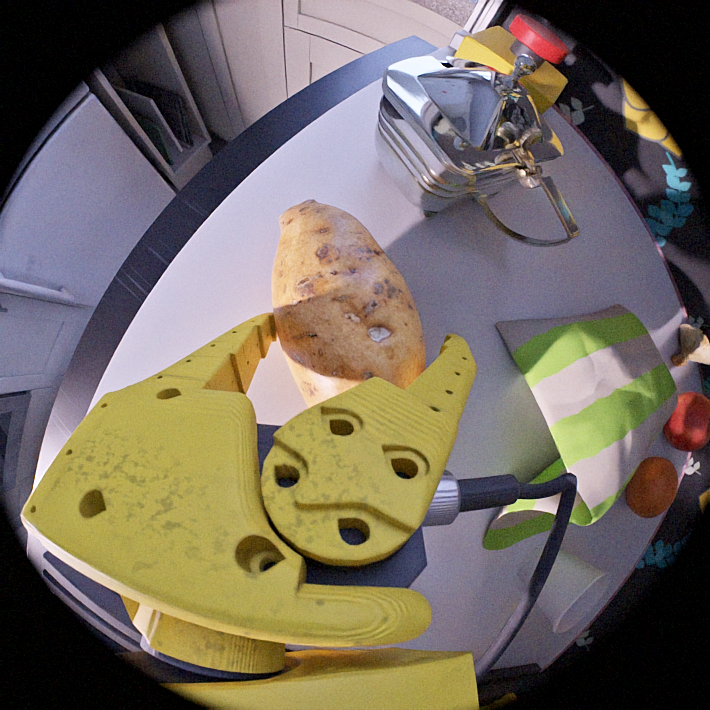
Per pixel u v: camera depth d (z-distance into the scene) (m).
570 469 0.090
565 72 0.112
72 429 0.105
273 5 0.221
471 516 0.138
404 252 0.130
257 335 0.090
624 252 0.162
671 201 0.125
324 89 0.126
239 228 0.118
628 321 0.121
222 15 0.256
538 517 0.143
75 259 0.534
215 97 0.564
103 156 0.410
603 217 0.158
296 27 0.266
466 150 0.075
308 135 0.122
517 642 0.155
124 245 0.711
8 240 0.276
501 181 0.100
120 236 0.667
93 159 0.388
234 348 0.073
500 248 0.139
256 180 0.119
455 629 0.140
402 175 0.103
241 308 0.119
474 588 0.141
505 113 0.066
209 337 0.117
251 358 0.084
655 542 0.183
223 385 0.067
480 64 0.077
